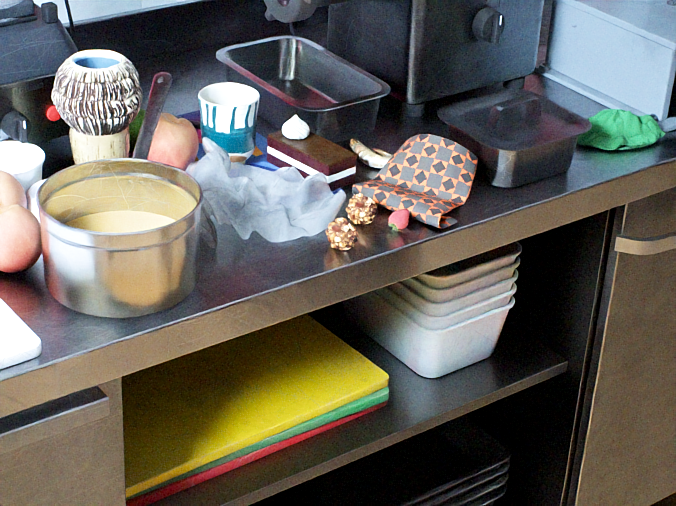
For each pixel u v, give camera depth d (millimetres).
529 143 1816
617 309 2067
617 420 2203
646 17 2060
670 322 2172
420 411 2009
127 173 1629
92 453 1562
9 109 1746
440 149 1831
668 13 2080
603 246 2015
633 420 2233
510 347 2167
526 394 2252
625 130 1981
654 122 1999
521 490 2331
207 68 2157
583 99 2122
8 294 1556
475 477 2229
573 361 2135
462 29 2001
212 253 1658
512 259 2049
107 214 1644
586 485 2233
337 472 2288
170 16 2166
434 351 2044
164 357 1537
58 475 1546
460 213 1778
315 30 2323
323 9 2343
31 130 1780
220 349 2043
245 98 1851
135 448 1831
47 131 1795
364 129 1961
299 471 1877
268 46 2096
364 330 2176
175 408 1912
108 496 1606
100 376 1493
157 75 1762
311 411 1923
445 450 2353
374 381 1991
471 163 1837
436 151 1831
